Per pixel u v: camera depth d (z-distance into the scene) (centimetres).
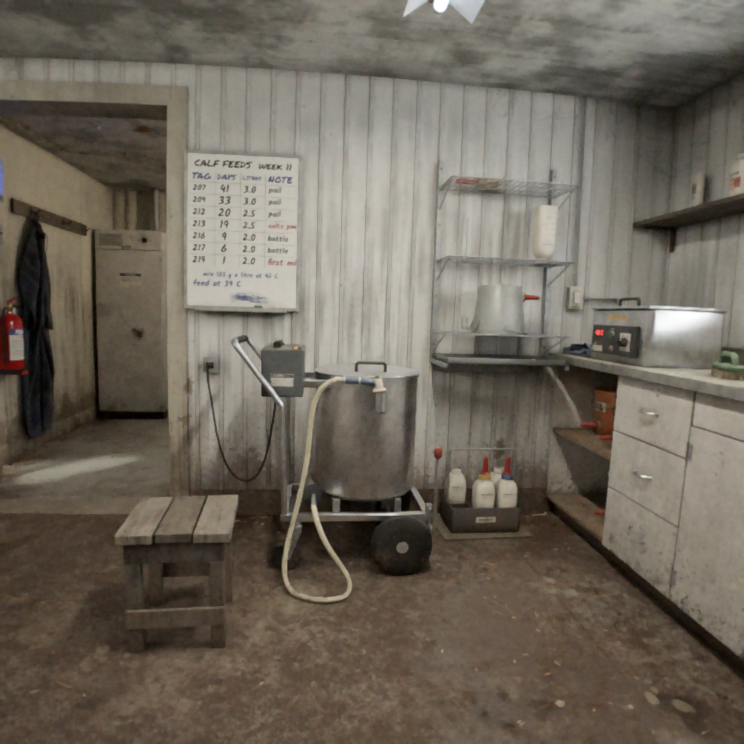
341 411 209.3
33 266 352.7
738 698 142.3
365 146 254.6
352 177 255.8
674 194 271.7
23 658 150.2
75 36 213.7
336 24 204.2
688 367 207.6
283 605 187.6
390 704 140.1
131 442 405.9
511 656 162.1
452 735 129.5
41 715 128.8
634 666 157.3
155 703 136.2
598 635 173.7
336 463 212.8
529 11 189.3
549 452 283.8
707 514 163.1
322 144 251.9
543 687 147.9
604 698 143.3
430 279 266.4
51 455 361.4
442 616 183.9
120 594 189.3
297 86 247.1
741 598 147.6
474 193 263.3
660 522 186.3
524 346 276.2
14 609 175.0
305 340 263.3
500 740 128.1
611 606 192.1
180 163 245.0
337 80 249.2
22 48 223.1
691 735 129.0
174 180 245.7
